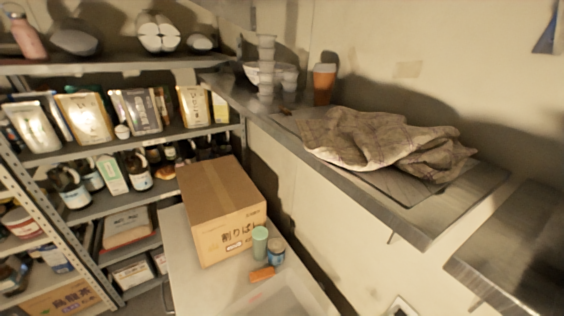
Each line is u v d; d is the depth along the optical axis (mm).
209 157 1598
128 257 1472
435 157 347
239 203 957
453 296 542
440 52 437
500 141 394
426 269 586
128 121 1109
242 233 1004
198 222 854
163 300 898
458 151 394
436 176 328
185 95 1185
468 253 235
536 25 327
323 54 705
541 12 320
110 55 1091
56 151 983
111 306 1521
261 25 978
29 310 1275
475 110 413
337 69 672
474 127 421
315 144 425
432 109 475
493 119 395
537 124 351
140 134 1151
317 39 711
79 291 1401
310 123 525
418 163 351
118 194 1294
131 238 1411
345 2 590
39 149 959
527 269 221
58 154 962
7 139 1099
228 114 1357
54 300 1333
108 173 1208
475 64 396
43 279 1251
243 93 764
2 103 986
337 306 1037
